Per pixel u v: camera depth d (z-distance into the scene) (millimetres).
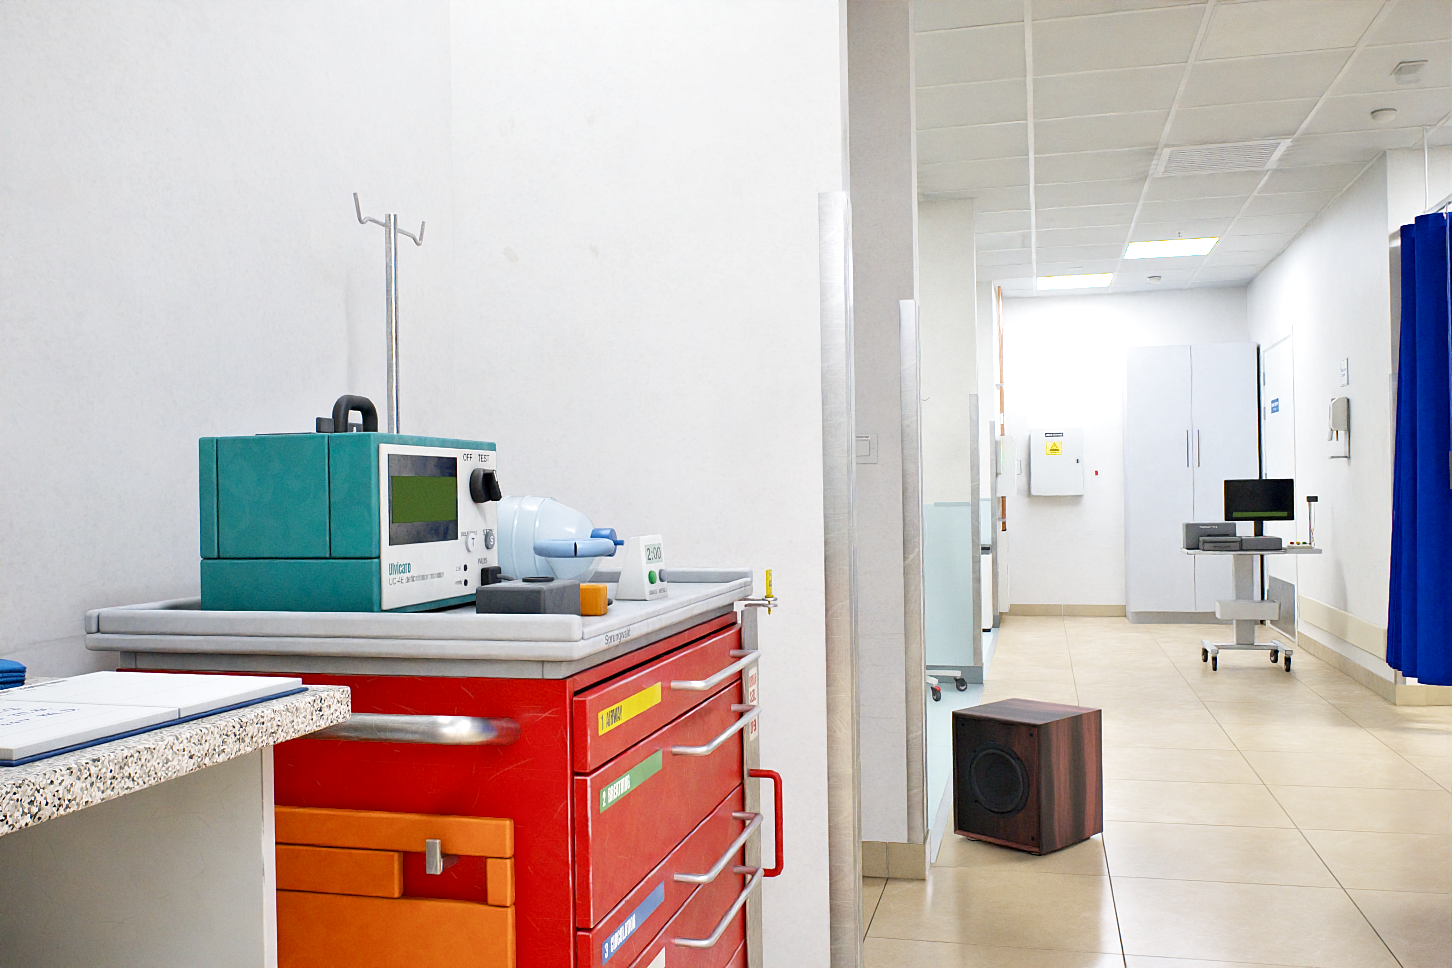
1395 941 2901
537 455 2329
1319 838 3763
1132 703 6180
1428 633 5361
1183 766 4770
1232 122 5521
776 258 2217
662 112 2270
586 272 2306
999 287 9911
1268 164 6228
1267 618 7134
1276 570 9033
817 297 2199
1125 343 10318
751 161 2228
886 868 3457
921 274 6965
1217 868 3489
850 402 2242
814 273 2200
